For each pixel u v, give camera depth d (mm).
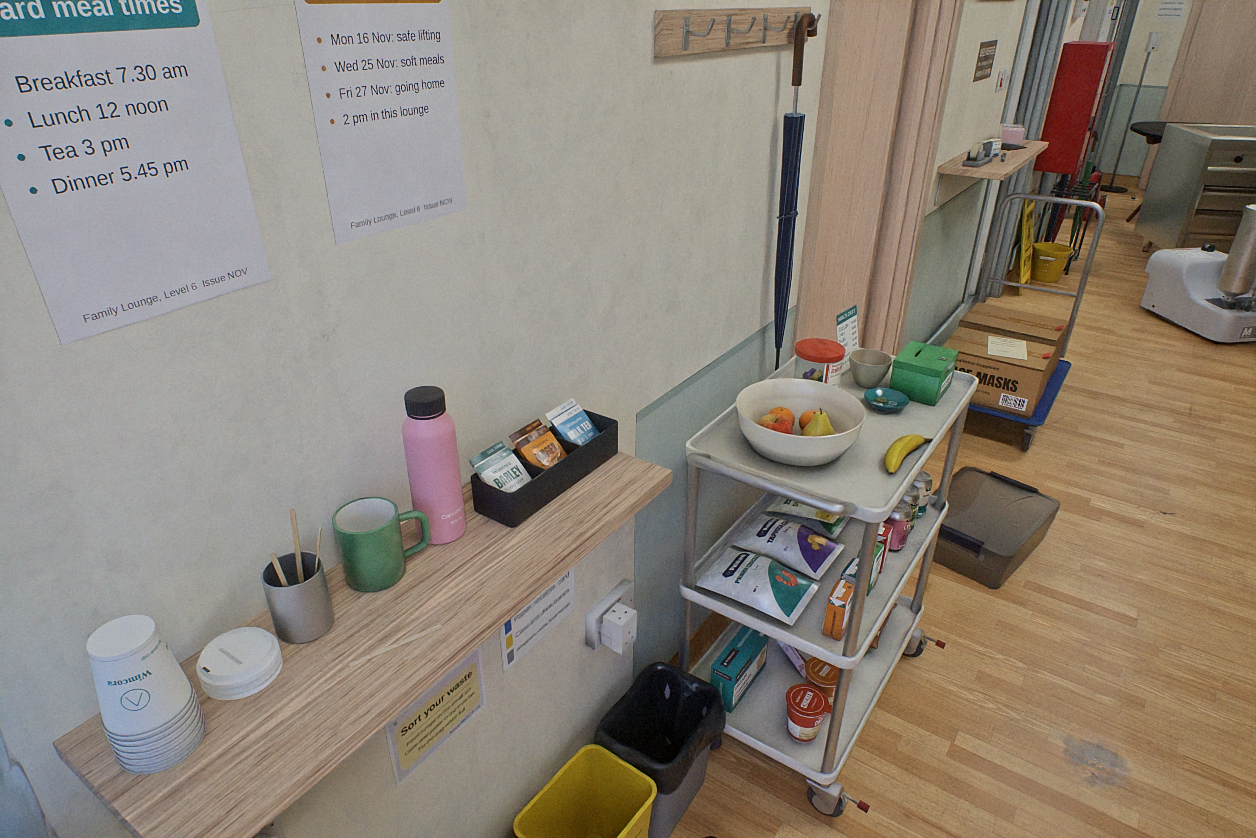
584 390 1423
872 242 3014
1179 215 5331
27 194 656
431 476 1032
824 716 1916
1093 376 3989
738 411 1596
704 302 1715
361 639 929
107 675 718
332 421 979
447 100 988
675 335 1648
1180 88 7392
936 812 1858
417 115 957
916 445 1615
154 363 780
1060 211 5542
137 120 708
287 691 859
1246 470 3209
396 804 1301
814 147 1971
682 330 1667
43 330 693
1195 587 2572
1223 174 5109
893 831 1816
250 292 843
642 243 1448
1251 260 4181
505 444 1277
